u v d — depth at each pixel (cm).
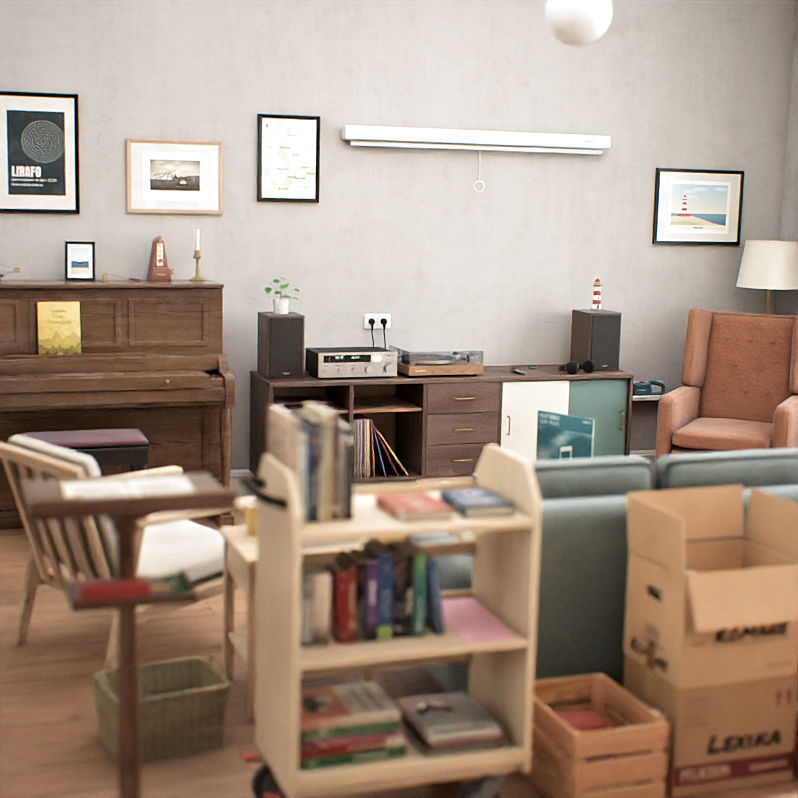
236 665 471.8
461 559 398.2
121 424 663.9
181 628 510.0
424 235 735.4
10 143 654.5
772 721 382.2
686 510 400.0
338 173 713.6
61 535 457.2
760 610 368.2
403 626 345.3
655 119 771.0
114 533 441.9
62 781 376.2
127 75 669.3
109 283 652.3
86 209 673.1
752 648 375.7
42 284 637.2
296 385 674.2
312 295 719.6
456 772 347.9
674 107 773.8
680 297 795.3
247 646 419.3
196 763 390.3
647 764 362.9
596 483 419.2
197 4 675.0
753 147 795.6
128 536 323.5
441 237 738.9
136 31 667.3
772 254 765.6
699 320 760.7
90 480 334.4
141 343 660.0
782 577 373.6
